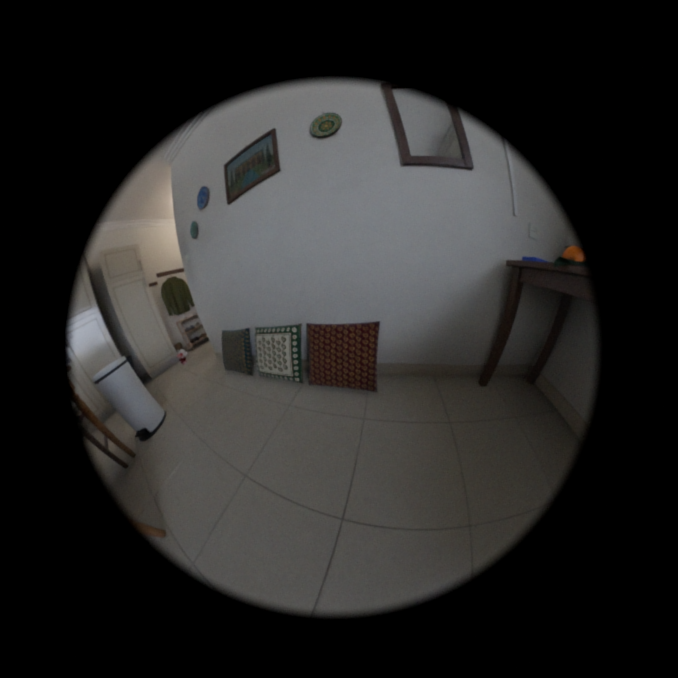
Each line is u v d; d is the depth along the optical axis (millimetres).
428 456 435
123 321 808
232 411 782
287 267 774
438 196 377
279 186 519
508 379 605
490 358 577
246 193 559
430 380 809
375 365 787
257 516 297
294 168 449
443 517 225
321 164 421
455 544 135
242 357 1087
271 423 699
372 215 523
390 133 252
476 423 475
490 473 271
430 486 333
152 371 1239
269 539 230
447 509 242
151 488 236
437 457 419
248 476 437
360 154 357
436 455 427
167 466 376
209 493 333
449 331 684
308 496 379
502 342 488
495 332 575
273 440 606
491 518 144
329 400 815
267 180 502
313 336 854
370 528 261
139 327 1042
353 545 219
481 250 425
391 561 155
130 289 836
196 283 1060
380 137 278
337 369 815
